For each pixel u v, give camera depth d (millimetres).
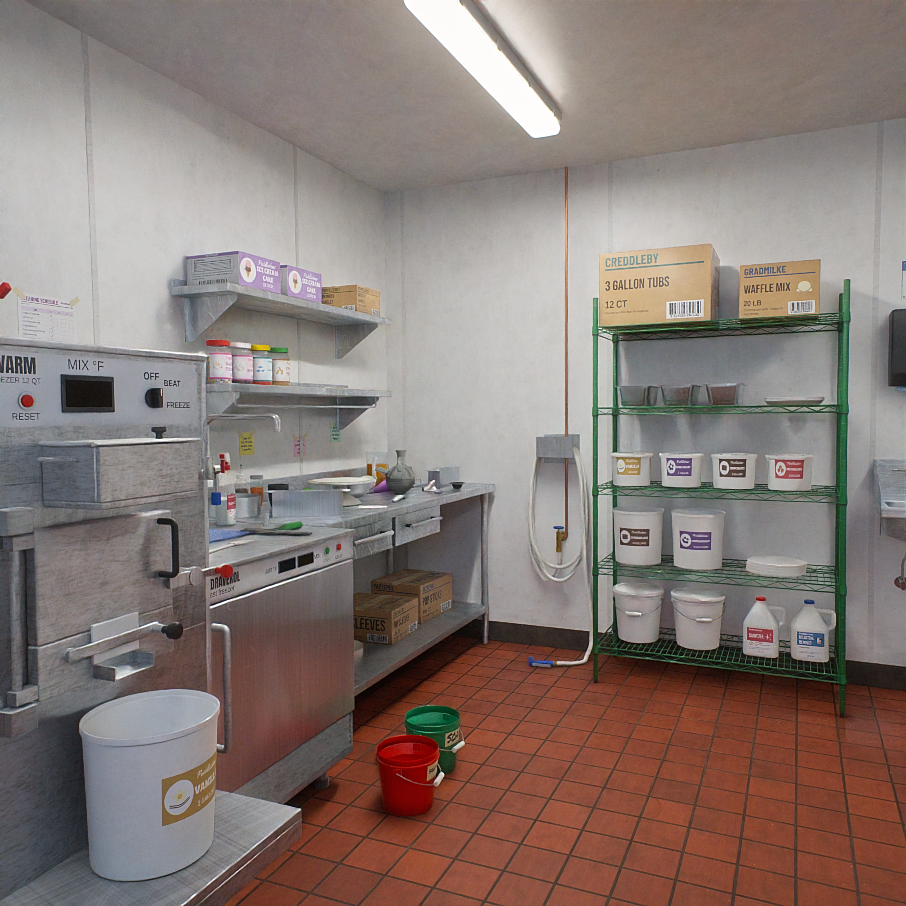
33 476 1410
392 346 4701
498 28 2709
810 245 3777
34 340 1406
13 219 2499
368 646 3670
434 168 4219
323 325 4097
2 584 1360
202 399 1799
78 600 1461
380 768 2587
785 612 3615
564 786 2759
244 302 3311
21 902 1362
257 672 2263
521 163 4150
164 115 3076
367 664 3408
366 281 4498
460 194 4482
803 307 3431
